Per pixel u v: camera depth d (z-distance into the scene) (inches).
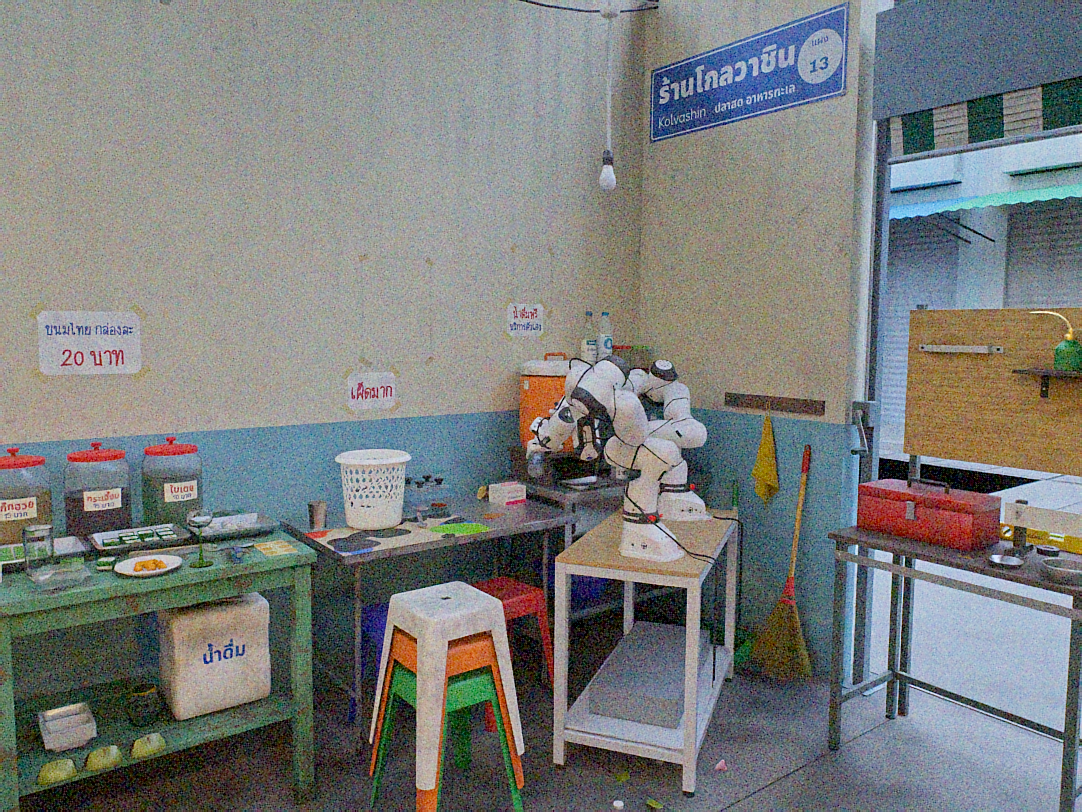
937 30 113.90
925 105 115.72
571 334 154.46
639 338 165.43
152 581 84.99
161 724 95.44
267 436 120.32
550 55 146.77
